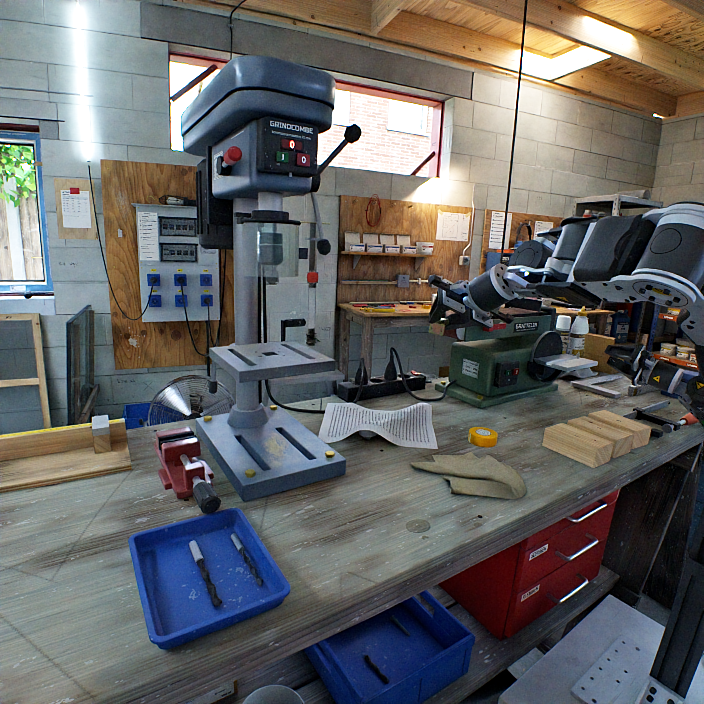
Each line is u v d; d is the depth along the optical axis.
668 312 3.770
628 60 2.913
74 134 2.378
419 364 3.627
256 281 0.886
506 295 0.621
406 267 3.348
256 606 0.475
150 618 0.448
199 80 2.717
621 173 3.987
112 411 2.811
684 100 3.915
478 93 3.246
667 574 1.513
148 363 2.810
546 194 3.709
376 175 3.103
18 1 2.128
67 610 0.478
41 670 0.403
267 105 0.620
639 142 3.985
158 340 2.800
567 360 1.277
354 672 0.952
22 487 0.706
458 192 3.384
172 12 2.407
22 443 0.782
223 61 2.696
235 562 0.570
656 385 0.901
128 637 0.450
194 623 0.471
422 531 0.657
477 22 2.940
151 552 0.579
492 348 1.246
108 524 0.635
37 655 0.419
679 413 1.207
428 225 3.334
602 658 0.840
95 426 0.819
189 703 0.844
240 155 0.640
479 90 3.243
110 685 0.396
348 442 0.952
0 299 2.430
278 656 0.496
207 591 0.518
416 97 3.225
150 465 0.813
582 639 0.898
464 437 1.001
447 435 1.009
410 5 2.775
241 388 0.923
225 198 0.852
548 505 0.743
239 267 0.863
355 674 0.947
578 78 3.488
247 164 0.678
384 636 1.050
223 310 2.911
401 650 1.013
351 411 1.119
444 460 0.884
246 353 0.808
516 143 3.477
